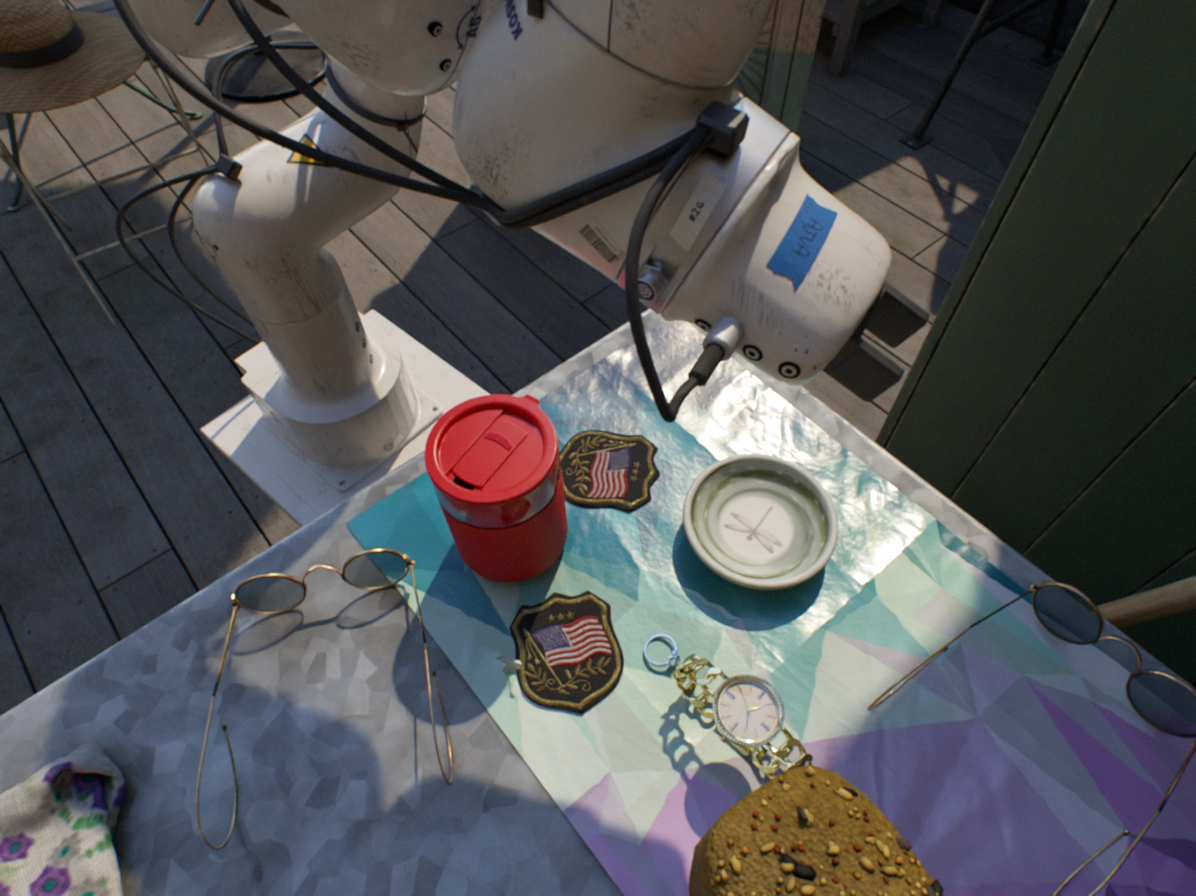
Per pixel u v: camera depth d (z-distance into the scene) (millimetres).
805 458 521
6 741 422
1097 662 438
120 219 579
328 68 530
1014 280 839
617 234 250
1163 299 728
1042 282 815
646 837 390
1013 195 792
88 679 441
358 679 439
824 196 263
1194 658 932
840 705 426
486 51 239
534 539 428
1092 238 749
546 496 406
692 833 390
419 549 485
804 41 1582
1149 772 405
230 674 442
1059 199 753
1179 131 644
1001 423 964
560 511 440
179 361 1729
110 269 1907
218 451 1585
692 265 246
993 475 1022
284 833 394
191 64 2456
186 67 2471
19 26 1476
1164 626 940
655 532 490
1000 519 1058
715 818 394
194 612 464
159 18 349
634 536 488
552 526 436
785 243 247
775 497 493
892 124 2224
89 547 1460
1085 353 821
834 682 433
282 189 518
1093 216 736
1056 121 715
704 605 461
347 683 438
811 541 472
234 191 505
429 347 1744
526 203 259
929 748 412
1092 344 809
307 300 571
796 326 248
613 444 528
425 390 766
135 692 437
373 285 1863
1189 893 373
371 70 277
